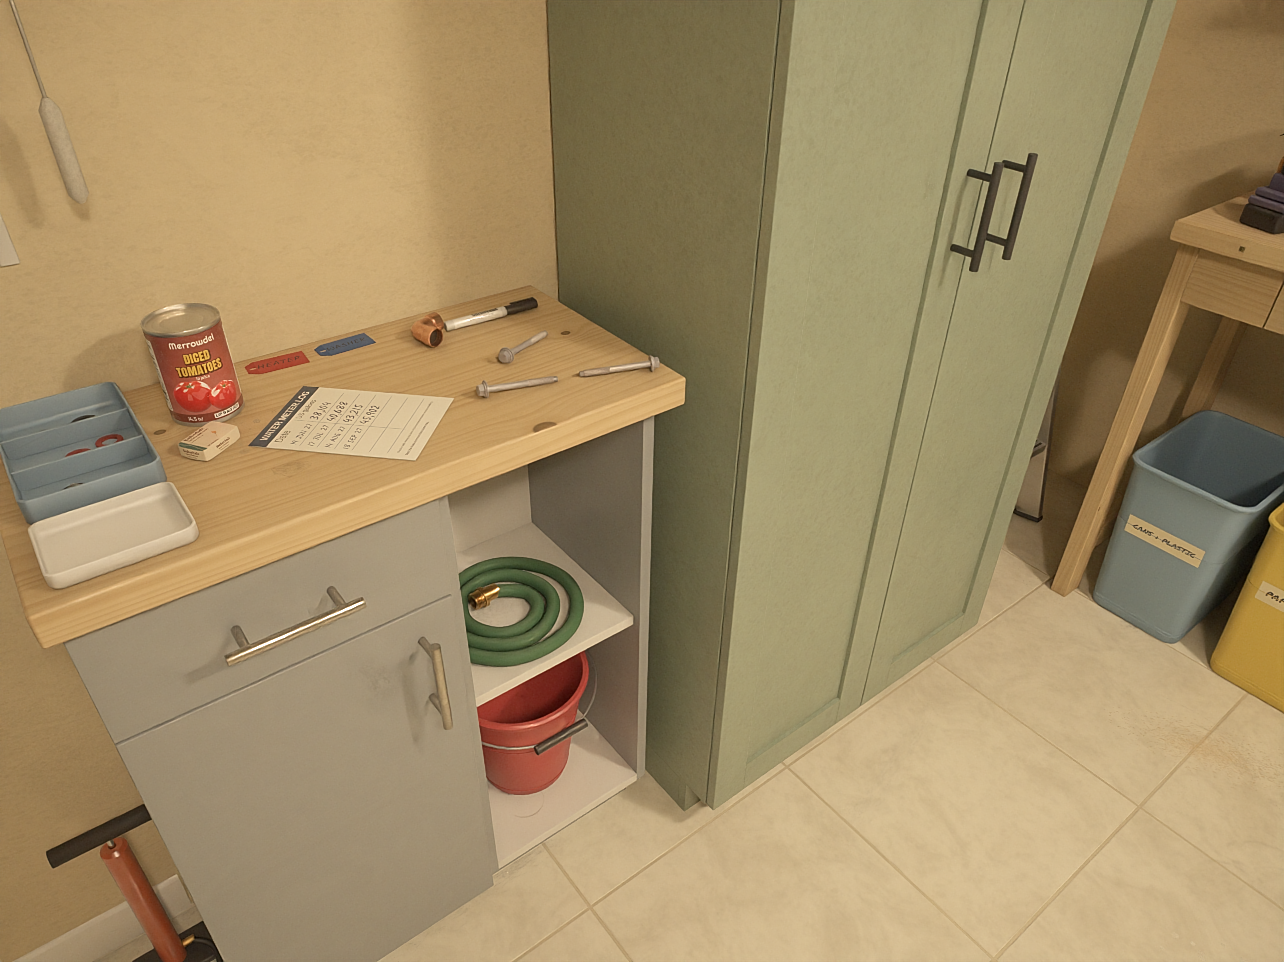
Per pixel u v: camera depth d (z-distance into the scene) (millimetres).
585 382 1049
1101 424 2372
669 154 1016
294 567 874
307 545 842
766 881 1495
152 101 901
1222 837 1580
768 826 1581
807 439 1172
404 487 881
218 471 883
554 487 1394
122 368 1002
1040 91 1131
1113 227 2171
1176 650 1962
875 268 1088
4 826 1176
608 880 1491
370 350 1106
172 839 938
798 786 1651
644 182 1070
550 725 1366
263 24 930
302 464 896
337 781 1052
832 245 1016
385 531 923
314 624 868
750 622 1288
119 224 934
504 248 1238
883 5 890
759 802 1621
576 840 1551
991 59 1025
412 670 1043
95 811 1252
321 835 1078
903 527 1456
